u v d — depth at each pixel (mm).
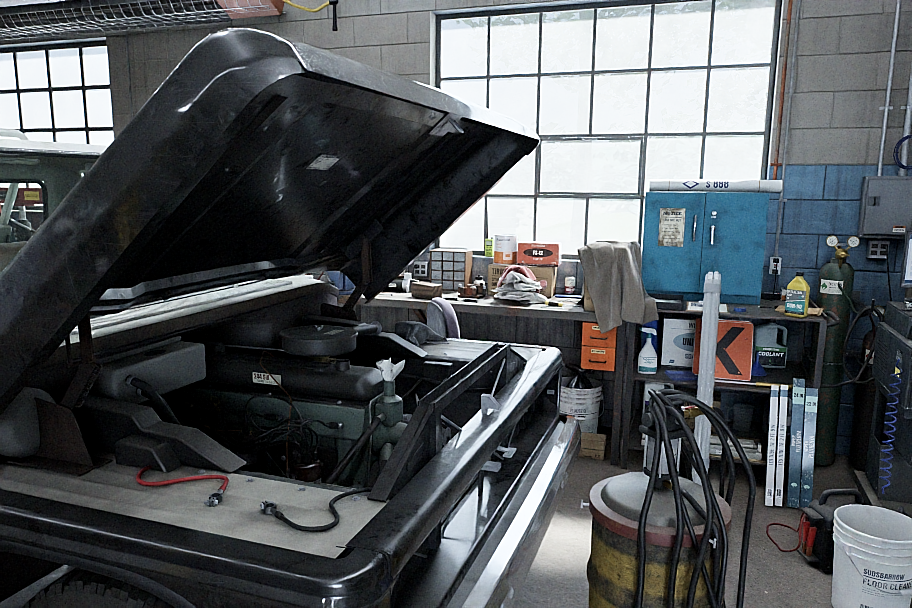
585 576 2916
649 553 1746
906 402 2898
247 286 2828
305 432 2092
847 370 3811
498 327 4882
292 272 2819
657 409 1797
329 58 1317
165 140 1192
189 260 2139
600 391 4388
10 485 1609
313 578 1252
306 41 5012
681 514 1665
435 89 1916
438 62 4825
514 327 4843
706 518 1645
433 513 1536
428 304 4048
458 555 1836
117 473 1672
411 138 2445
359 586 1257
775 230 4191
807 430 3585
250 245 2385
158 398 1938
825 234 4109
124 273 1878
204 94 1151
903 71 3846
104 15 5446
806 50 3984
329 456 2218
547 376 2664
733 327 3958
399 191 2836
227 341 2811
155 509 1490
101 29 5322
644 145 4468
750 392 4392
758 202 3879
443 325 3821
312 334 2509
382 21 4798
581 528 3326
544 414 2960
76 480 1631
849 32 3900
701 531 1727
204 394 2370
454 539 1918
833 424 4044
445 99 1900
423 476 1674
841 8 3894
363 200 2697
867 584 2561
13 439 1693
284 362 2372
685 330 4064
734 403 4435
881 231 3915
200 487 1600
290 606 1261
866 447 3988
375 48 4846
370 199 2741
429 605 1617
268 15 4884
